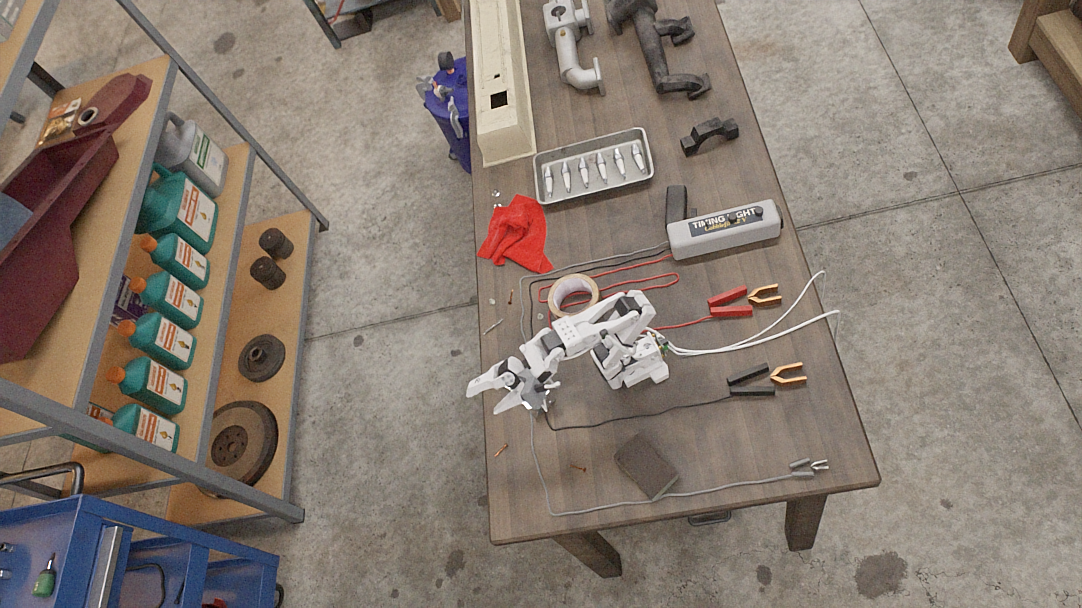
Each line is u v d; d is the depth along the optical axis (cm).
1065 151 213.2
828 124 242.5
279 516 217.7
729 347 128.2
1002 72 233.0
